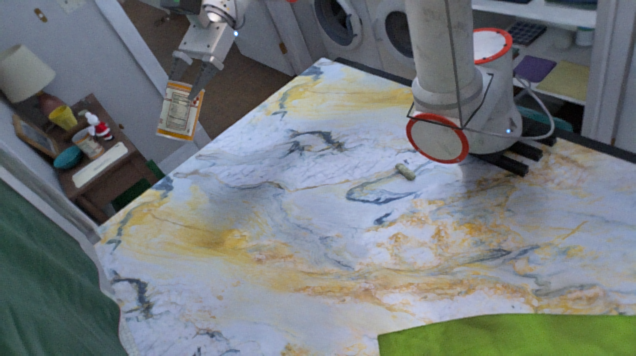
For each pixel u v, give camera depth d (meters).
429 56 0.620
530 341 0.621
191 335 0.837
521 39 1.990
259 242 0.947
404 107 1.100
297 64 3.125
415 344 0.678
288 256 0.891
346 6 2.487
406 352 0.674
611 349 0.581
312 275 0.838
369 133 1.076
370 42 2.611
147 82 2.501
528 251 0.721
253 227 0.985
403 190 0.909
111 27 2.266
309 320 0.773
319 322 0.763
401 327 0.706
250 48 3.567
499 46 0.748
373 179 0.961
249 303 0.843
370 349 0.698
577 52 1.840
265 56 3.415
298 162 1.092
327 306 0.780
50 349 0.600
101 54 2.292
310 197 0.990
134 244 1.089
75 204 1.769
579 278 0.662
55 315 0.695
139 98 2.513
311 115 1.216
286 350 0.747
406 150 0.989
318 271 0.840
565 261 0.688
